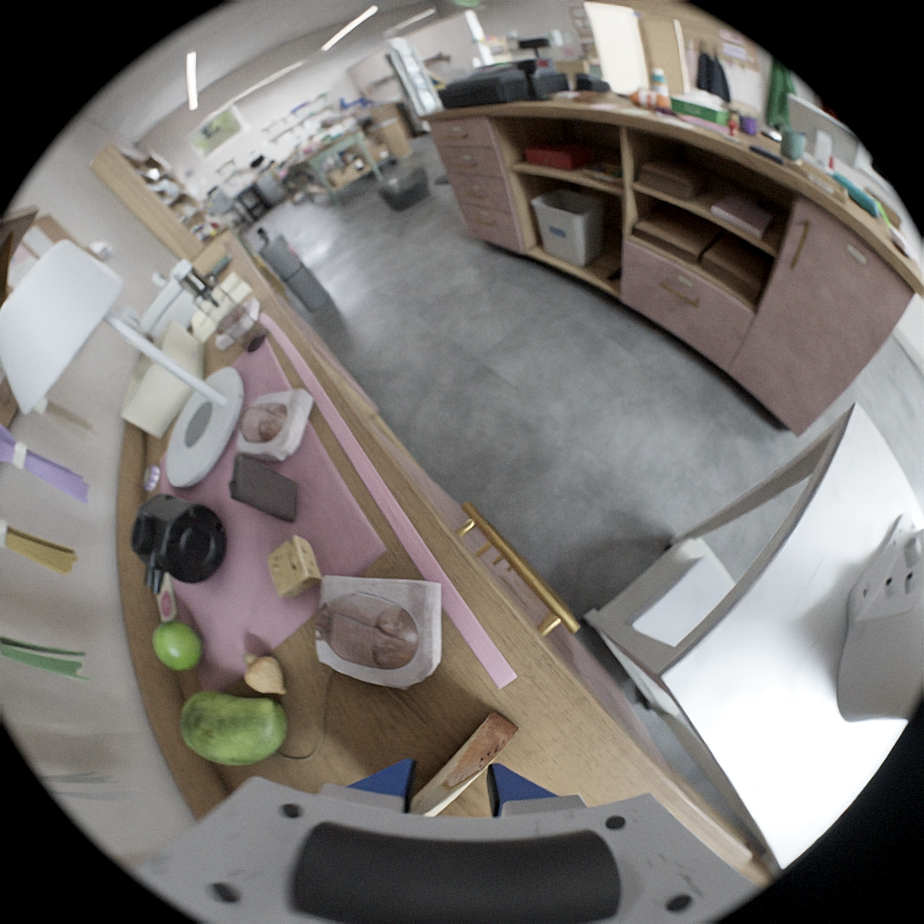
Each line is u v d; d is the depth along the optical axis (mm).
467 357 1446
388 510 250
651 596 715
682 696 168
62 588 176
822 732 88
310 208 3448
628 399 1147
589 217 1082
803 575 159
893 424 585
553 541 1059
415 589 201
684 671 175
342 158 3462
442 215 2085
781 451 864
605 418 1151
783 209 510
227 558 290
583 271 1311
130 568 300
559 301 1417
